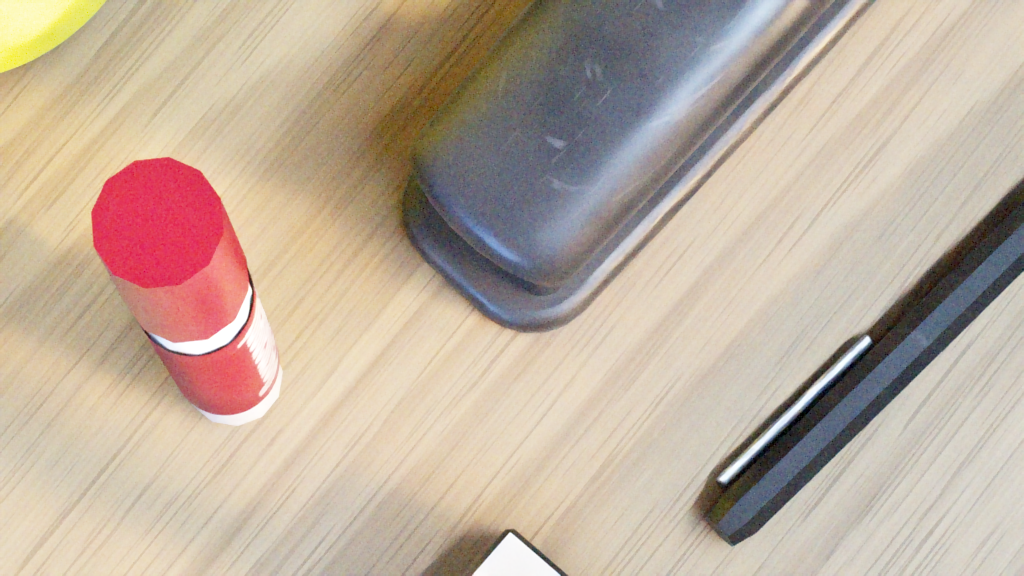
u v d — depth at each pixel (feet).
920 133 1.725
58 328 1.703
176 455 1.691
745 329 1.705
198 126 1.724
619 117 1.563
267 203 1.716
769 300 1.708
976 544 1.684
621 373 1.700
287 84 1.728
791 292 1.708
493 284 1.682
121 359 1.700
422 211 1.689
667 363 1.701
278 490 1.687
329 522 1.684
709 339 1.703
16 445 1.691
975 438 1.694
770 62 1.573
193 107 1.725
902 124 1.726
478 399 1.697
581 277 1.683
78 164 1.719
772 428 1.683
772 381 1.699
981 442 1.694
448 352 1.701
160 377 1.698
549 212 1.570
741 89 1.572
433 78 1.729
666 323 1.705
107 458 1.690
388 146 1.722
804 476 1.666
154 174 1.290
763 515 1.662
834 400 1.672
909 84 1.730
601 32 1.564
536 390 1.698
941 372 1.701
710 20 1.557
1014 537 1.685
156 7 1.736
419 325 1.704
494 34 1.734
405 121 1.725
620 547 1.683
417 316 1.705
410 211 1.690
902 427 1.695
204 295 1.328
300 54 1.731
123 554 1.681
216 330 1.405
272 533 1.683
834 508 1.687
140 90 1.727
